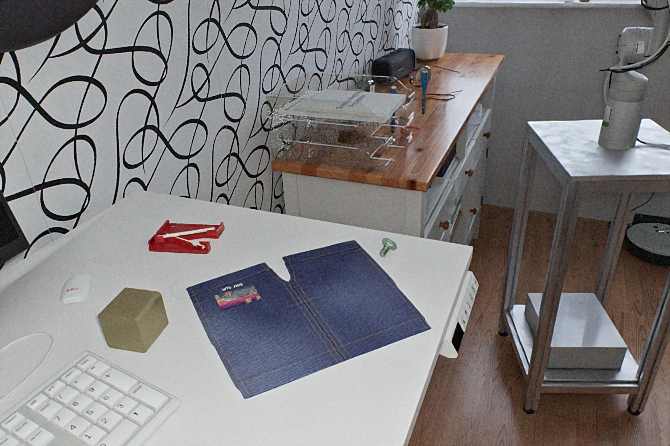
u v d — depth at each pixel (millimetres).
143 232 838
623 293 2435
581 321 1908
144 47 1009
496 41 2773
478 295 2463
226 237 814
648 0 1307
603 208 2970
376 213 1483
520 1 2607
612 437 1776
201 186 1245
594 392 1805
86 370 545
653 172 1414
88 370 540
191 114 1170
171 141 1123
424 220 1473
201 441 493
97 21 901
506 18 2704
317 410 519
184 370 573
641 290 2450
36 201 847
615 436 1779
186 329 631
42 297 698
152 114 1057
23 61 790
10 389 560
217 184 1305
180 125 1141
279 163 1463
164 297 688
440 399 1942
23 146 812
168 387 553
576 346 1799
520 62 2777
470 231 2538
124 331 587
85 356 561
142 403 516
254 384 547
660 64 2545
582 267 2625
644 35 1409
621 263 2641
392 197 1439
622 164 1466
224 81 1264
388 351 586
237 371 564
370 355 581
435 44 2363
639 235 2697
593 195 2957
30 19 744
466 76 2170
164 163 1113
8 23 716
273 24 1430
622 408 1877
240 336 612
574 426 1819
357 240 791
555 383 1808
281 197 1634
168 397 523
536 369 1763
